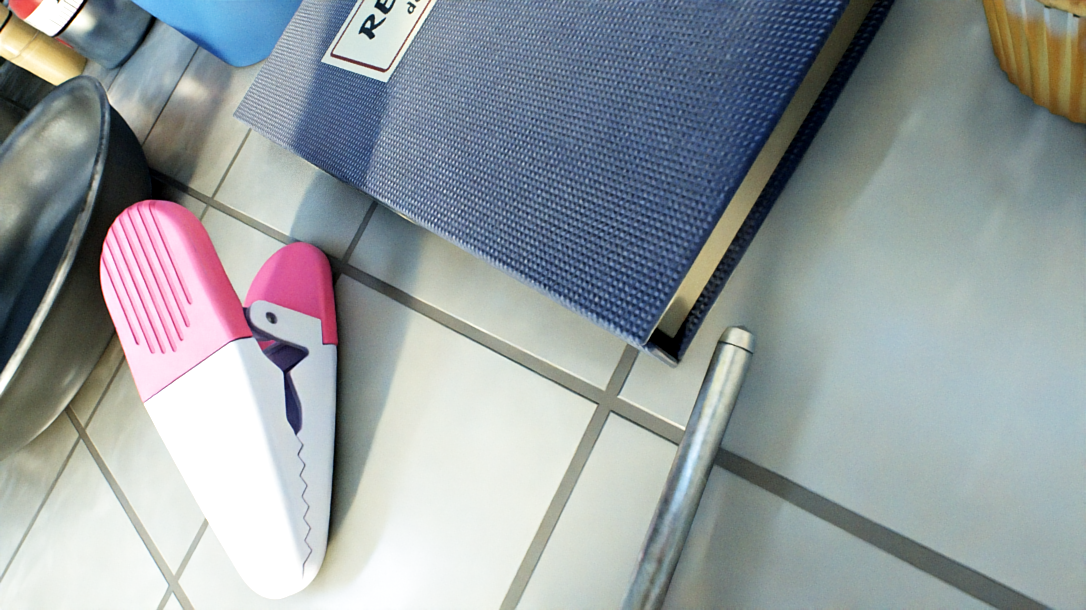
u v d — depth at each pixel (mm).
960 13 120
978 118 111
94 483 242
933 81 118
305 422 163
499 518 137
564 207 134
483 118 159
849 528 101
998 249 103
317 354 174
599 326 135
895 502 99
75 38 391
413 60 187
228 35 275
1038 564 87
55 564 237
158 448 225
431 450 155
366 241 199
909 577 95
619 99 136
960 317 103
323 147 198
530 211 139
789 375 114
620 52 141
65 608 222
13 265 356
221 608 177
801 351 114
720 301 126
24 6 371
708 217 114
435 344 167
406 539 150
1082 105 97
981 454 95
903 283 109
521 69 158
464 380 157
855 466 103
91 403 267
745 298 124
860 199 118
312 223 220
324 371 174
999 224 104
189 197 284
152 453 226
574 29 152
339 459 172
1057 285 97
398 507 154
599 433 131
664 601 113
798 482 107
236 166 269
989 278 102
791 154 127
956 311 103
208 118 304
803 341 115
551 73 151
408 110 179
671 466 109
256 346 157
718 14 129
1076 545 86
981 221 106
